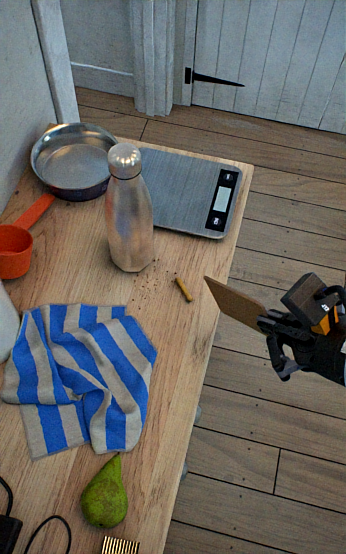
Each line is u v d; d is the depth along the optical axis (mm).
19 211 948
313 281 552
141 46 1978
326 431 1611
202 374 807
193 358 818
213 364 1708
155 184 962
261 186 2080
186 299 869
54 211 950
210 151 2164
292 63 1990
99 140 1006
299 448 1584
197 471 1543
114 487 677
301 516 1491
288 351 1737
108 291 872
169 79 2092
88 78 2274
